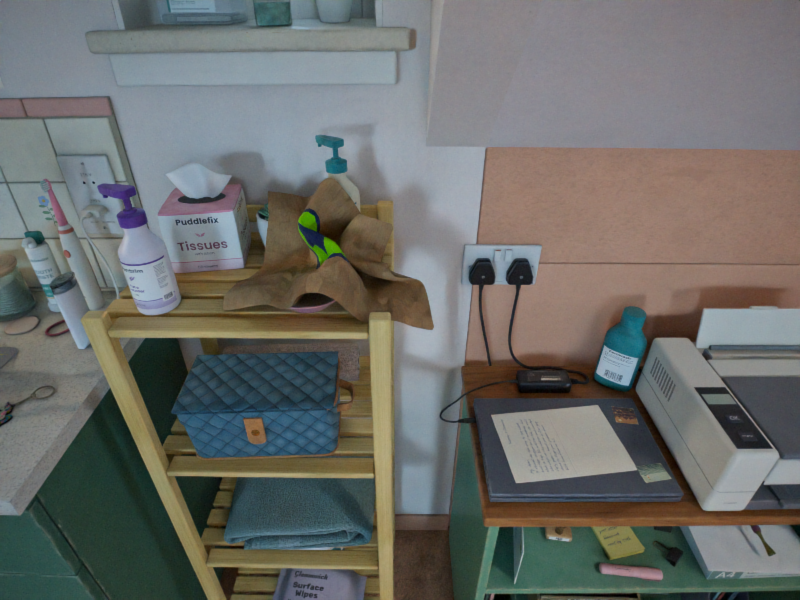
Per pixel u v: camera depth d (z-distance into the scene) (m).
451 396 1.167
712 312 0.887
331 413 0.779
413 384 1.146
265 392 0.783
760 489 0.777
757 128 0.758
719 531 0.985
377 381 0.685
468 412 0.966
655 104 0.694
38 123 0.810
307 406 0.757
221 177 0.756
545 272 0.975
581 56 0.588
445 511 1.429
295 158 0.850
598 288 0.994
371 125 0.818
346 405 0.816
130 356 0.864
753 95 0.665
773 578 0.941
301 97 0.794
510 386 1.024
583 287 0.993
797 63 0.591
